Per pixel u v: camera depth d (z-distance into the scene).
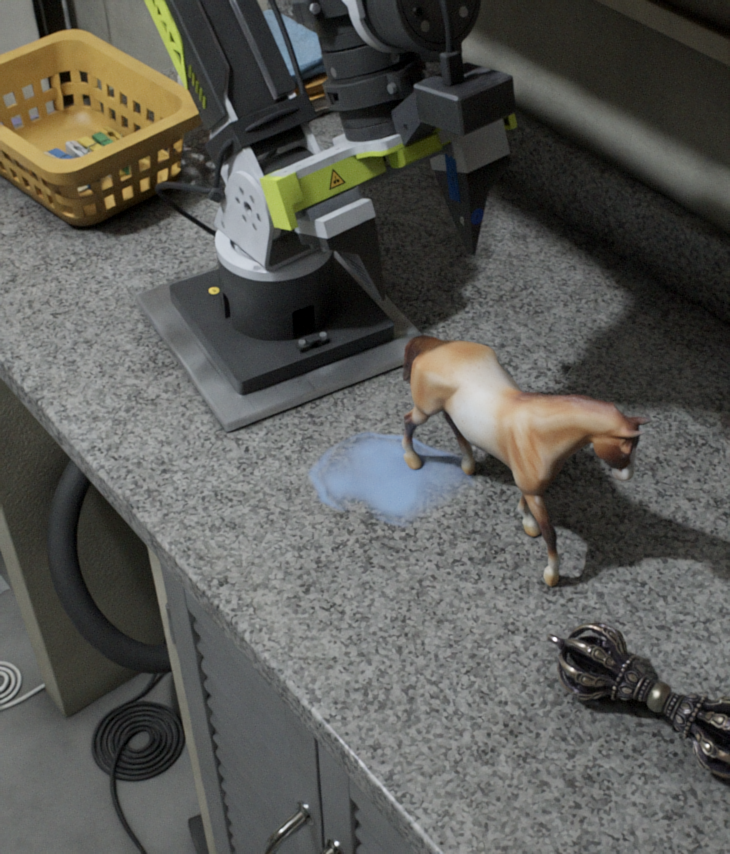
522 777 0.764
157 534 0.905
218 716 1.046
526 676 0.816
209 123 0.935
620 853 0.729
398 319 1.061
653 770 0.767
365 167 0.796
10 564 1.598
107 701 1.818
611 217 1.127
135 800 1.706
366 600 0.861
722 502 0.925
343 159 0.786
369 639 0.838
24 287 1.110
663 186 1.087
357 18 0.727
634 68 1.053
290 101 0.931
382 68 0.766
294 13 0.763
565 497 0.929
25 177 1.174
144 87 1.211
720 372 1.028
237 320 1.018
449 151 0.834
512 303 1.093
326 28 0.763
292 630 0.843
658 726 0.790
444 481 0.941
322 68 1.286
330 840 0.926
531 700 0.803
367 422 0.986
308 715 0.804
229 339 1.020
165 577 0.975
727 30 0.960
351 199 0.794
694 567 0.881
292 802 0.985
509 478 0.943
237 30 0.925
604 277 1.119
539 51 1.135
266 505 0.924
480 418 0.830
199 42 0.906
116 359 1.041
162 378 1.024
